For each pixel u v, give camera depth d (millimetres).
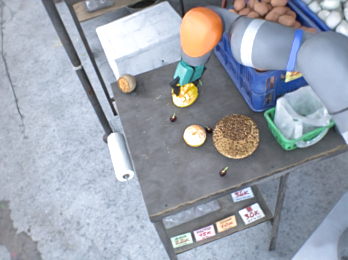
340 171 1976
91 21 3223
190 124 1335
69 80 2775
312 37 887
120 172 1332
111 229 1965
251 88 1256
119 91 1498
